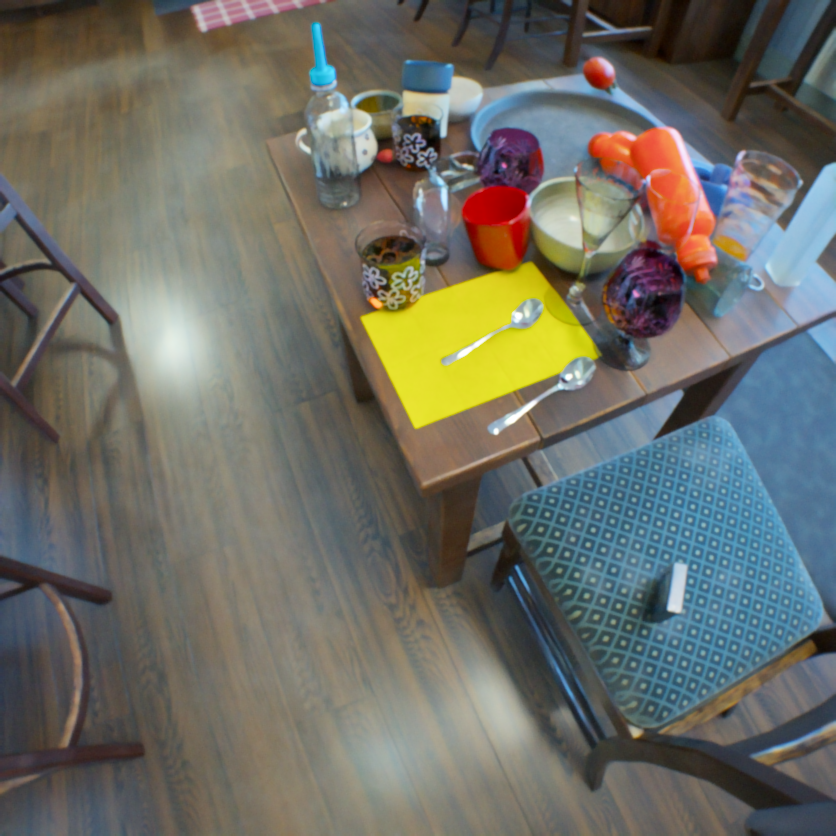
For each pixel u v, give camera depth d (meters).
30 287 1.791
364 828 0.965
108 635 1.169
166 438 1.446
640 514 0.795
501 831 0.956
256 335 1.621
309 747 1.052
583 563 0.764
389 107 0.884
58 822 0.960
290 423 1.463
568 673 0.902
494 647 1.159
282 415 1.476
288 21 2.944
